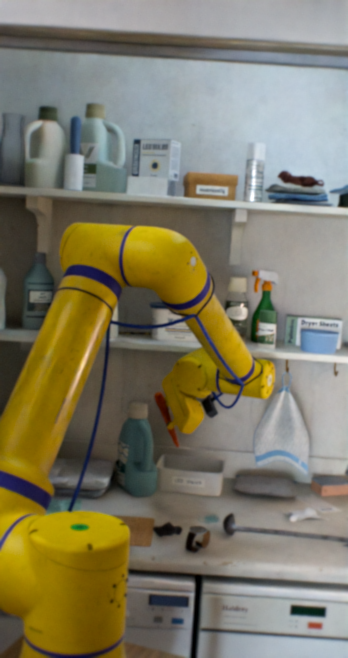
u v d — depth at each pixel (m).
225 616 1.886
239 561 1.896
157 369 2.530
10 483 1.271
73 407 1.402
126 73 2.419
